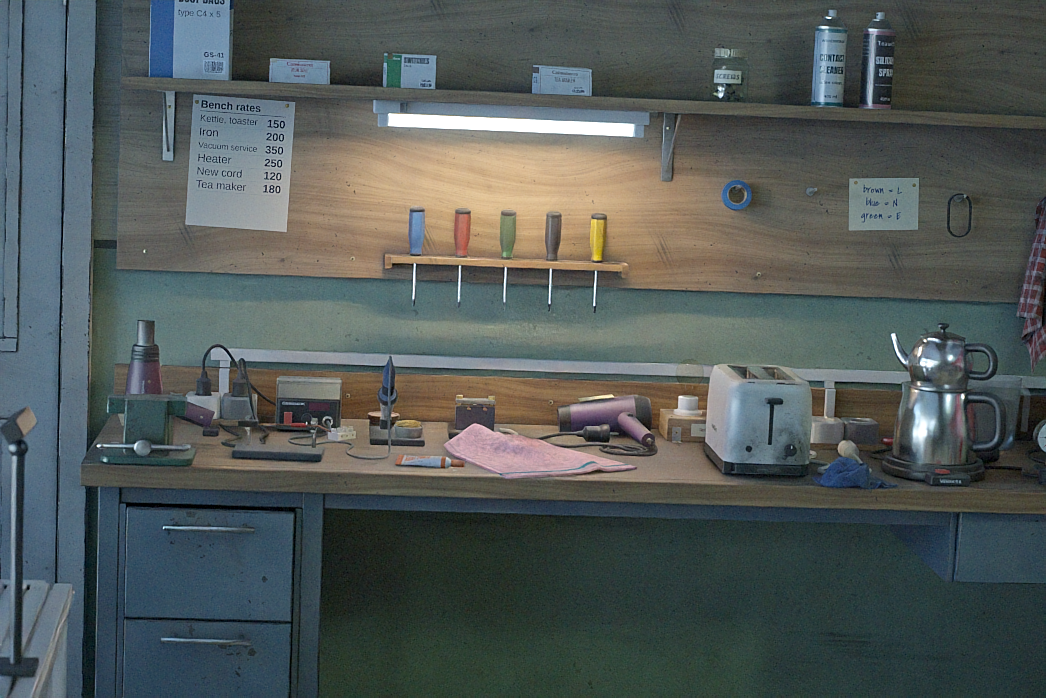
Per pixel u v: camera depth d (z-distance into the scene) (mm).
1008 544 4336
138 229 4694
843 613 4943
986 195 4816
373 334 4784
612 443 4629
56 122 4644
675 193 4766
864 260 4816
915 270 4827
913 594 4949
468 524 4855
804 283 4813
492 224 4747
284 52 4666
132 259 4701
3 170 4649
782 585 4925
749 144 4764
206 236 4706
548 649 4905
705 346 4840
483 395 4795
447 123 4566
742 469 4301
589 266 4715
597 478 4239
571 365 4806
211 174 4689
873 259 4817
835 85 4611
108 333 4742
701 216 4777
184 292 4742
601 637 4910
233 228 4708
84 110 4632
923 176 4800
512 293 4794
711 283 4798
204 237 4706
